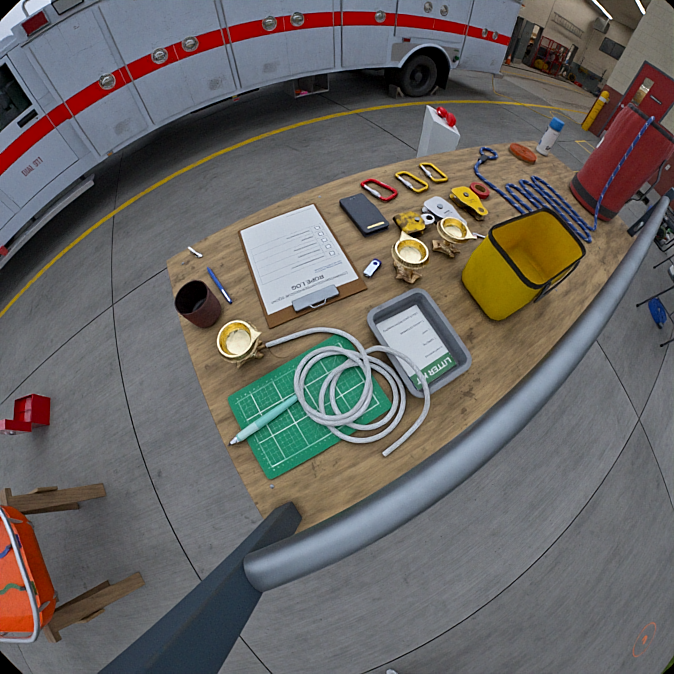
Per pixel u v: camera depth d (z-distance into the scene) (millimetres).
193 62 1328
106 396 1292
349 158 2084
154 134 2706
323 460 436
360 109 2578
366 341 518
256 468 428
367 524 182
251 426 438
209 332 527
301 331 516
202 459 1188
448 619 834
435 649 753
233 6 1026
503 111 2937
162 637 65
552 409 1259
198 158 2224
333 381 475
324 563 171
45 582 325
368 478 423
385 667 717
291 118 2491
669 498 884
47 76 632
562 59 5676
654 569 675
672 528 772
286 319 532
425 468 206
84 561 841
